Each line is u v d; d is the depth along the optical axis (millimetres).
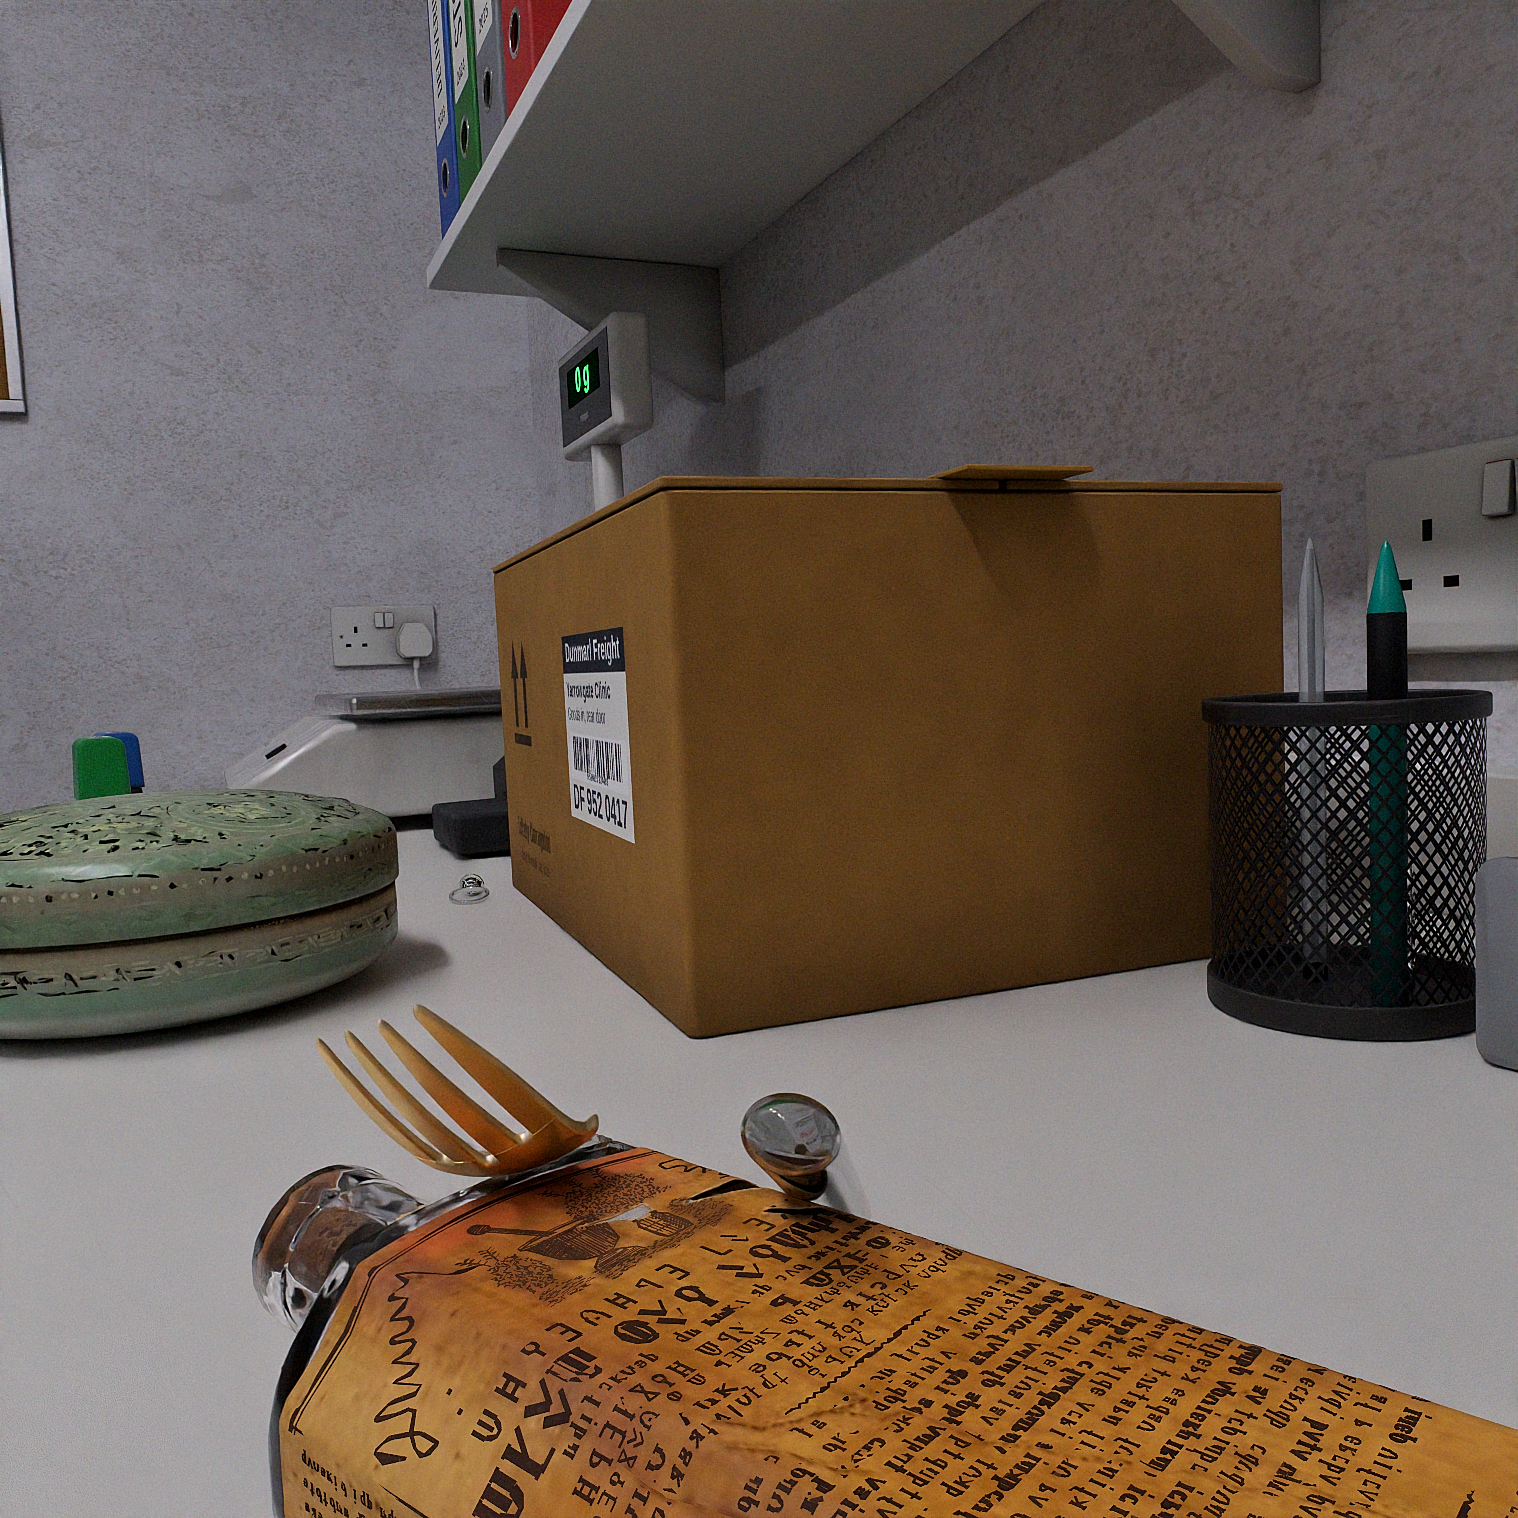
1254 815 466
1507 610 502
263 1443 194
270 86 1728
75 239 1642
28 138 1615
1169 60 660
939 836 418
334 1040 409
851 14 750
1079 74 724
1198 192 648
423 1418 134
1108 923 444
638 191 1013
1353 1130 296
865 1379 125
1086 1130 304
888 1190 275
